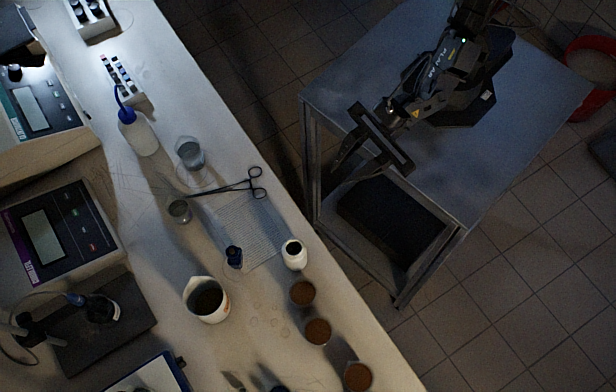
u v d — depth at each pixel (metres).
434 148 1.087
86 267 0.969
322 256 1.025
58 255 0.967
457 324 1.852
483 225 1.997
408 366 0.942
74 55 1.228
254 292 0.999
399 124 0.775
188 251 1.033
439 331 1.843
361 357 0.949
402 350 1.820
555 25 2.269
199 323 0.978
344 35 2.365
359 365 0.901
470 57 0.790
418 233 1.723
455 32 0.801
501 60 1.162
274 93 2.247
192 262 1.024
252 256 1.027
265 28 2.388
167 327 0.975
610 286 1.896
